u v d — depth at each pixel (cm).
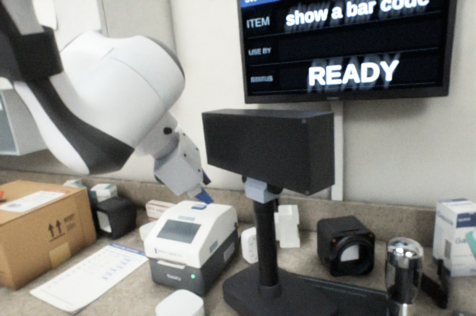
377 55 56.8
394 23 54.4
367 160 69.4
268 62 65.9
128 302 57.9
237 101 79.3
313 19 59.8
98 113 29.9
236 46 75.5
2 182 135.9
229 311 53.6
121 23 65.3
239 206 85.1
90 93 30.6
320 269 62.7
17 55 22.8
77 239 76.8
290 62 63.9
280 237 71.2
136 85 32.6
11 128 92.7
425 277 53.1
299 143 35.1
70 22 63.7
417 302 51.8
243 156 44.5
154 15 74.6
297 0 60.2
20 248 64.6
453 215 54.8
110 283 63.7
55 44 25.0
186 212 64.5
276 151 38.6
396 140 65.7
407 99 62.9
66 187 80.3
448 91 53.7
